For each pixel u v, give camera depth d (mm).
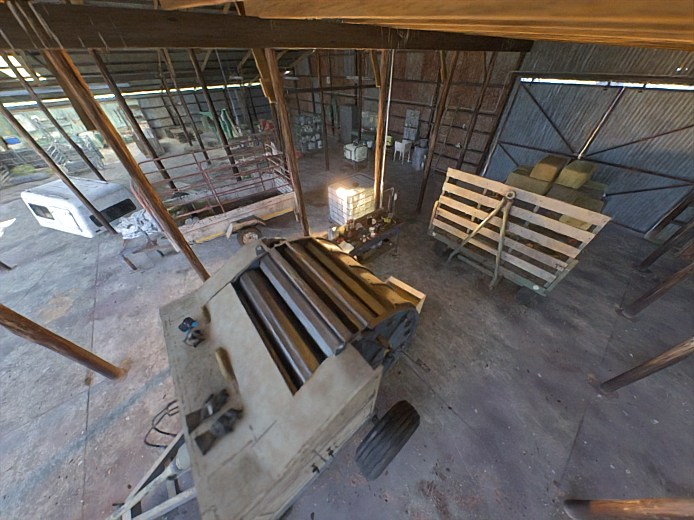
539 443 2612
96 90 11080
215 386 1477
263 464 1185
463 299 4207
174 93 13509
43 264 5155
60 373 3298
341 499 2306
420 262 4991
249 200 6162
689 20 666
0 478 2440
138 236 5904
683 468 2411
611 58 4815
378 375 1348
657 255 4409
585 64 5124
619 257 4995
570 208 2618
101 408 2953
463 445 2615
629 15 736
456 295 4281
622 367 3230
